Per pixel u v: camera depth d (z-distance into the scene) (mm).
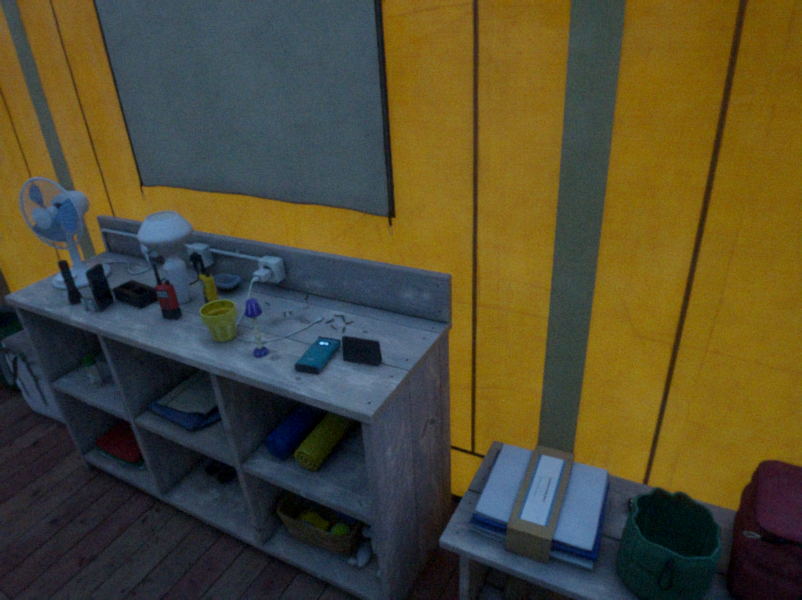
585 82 1248
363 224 1732
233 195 1947
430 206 1589
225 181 1922
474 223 1545
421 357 1483
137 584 1874
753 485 1263
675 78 1161
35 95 2236
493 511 1413
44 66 2130
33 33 2074
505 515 1401
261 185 1851
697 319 1370
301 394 1371
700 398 1457
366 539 1890
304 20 1503
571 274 1476
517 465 1555
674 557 1148
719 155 1188
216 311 1628
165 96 1878
